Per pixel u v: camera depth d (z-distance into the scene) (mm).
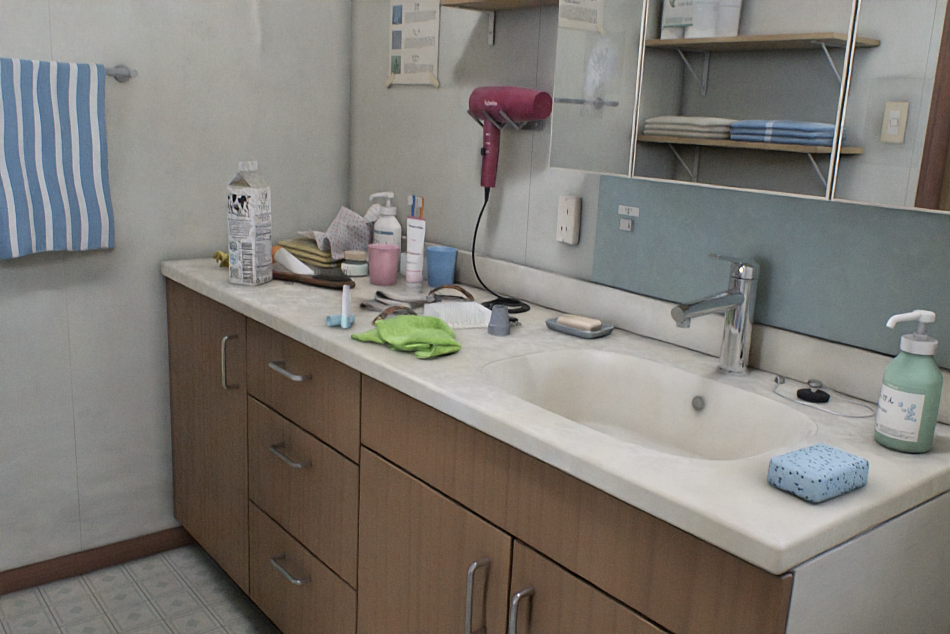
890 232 1243
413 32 2108
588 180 1710
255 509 1865
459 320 1641
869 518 943
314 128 2329
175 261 2142
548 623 1139
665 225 1558
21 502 2061
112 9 1961
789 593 866
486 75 1917
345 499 1541
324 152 2362
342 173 2410
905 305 1237
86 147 1906
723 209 1458
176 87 2084
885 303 1259
